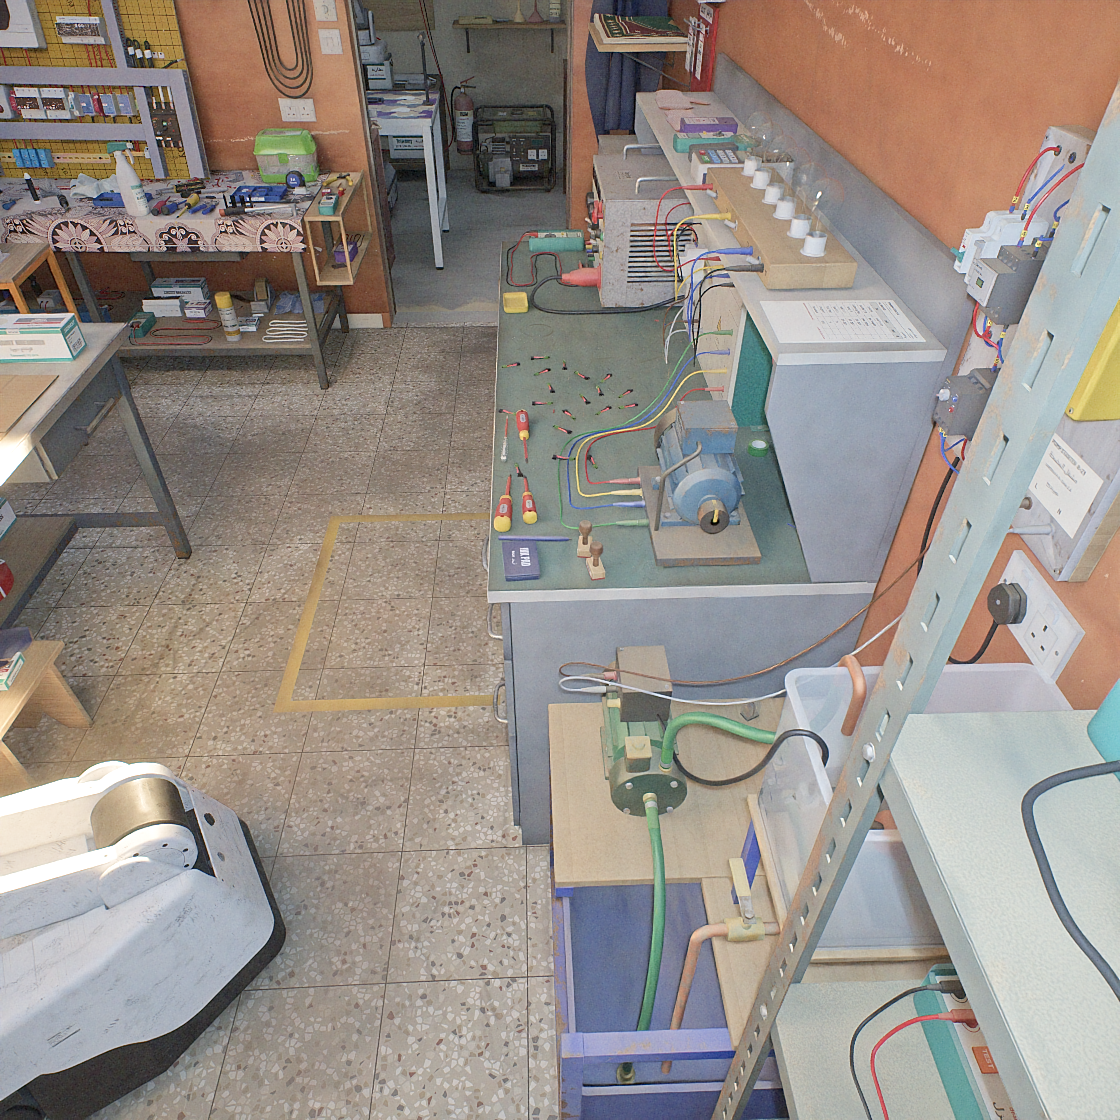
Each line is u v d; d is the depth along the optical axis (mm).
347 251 3305
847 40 1536
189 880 1495
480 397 3650
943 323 1156
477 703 2289
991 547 445
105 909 1450
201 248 3234
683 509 1443
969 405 950
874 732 525
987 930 426
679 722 1160
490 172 5996
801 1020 781
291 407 3574
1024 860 456
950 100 1173
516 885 1876
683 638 1507
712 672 1572
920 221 1263
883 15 1385
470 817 2011
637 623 1476
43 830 1518
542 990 1702
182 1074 1589
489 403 3608
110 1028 1432
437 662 2409
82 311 3634
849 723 924
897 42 1335
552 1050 1617
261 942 1651
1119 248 304
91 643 2470
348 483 3126
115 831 1474
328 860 1925
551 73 6110
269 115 3571
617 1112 1346
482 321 4278
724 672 1573
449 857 1930
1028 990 404
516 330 2227
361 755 2153
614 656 1531
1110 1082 375
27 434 1840
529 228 5413
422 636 2492
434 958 1751
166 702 2293
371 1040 1631
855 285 1327
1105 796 489
